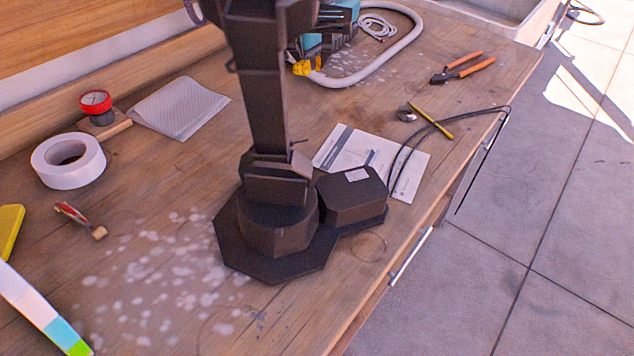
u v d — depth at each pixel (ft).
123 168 2.434
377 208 2.204
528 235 5.810
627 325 4.955
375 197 2.158
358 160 2.600
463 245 5.616
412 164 2.607
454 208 6.069
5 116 2.308
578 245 5.745
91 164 2.291
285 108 1.375
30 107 2.395
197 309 1.864
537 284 5.267
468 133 2.878
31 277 1.919
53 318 1.409
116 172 2.408
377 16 4.036
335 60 3.438
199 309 1.865
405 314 4.866
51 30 2.288
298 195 1.902
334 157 2.605
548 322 4.915
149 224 2.169
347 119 2.898
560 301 5.120
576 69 9.150
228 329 1.810
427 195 2.444
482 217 5.985
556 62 9.310
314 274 2.027
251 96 1.276
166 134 2.658
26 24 2.173
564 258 5.576
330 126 2.832
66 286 1.899
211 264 2.028
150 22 2.837
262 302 1.908
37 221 2.136
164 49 2.966
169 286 1.933
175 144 2.606
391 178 2.509
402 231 2.247
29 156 2.451
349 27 2.189
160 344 1.747
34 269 1.948
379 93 3.146
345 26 2.185
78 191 2.291
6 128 2.344
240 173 1.801
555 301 5.115
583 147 7.258
